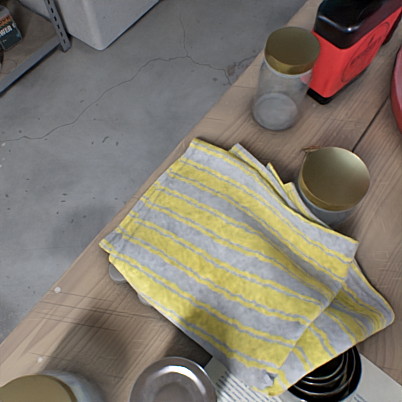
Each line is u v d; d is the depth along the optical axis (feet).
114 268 1.503
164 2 5.972
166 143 4.885
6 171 4.744
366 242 1.556
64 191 4.618
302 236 1.443
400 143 1.751
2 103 5.187
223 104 1.856
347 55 1.542
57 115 5.091
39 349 1.402
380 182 1.669
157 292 1.407
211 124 1.808
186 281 1.436
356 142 1.758
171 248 1.477
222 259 1.471
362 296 1.433
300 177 1.382
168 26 5.753
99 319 1.443
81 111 5.114
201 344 1.348
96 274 1.515
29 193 4.613
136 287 1.420
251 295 1.338
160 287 1.412
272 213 1.533
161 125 5.002
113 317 1.446
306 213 1.415
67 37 5.686
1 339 3.921
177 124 5.005
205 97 5.184
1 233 4.403
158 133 4.950
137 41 5.633
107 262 1.535
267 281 1.324
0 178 4.704
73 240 4.356
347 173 1.364
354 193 1.331
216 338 1.313
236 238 1.475
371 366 1.362
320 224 1.423
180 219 1.535
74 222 4.448
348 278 1.460
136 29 5.736
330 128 1.790
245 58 5.467
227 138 1.774
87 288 1.493
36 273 4.203
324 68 1.641
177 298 1.409
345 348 1.153
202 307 1.401
